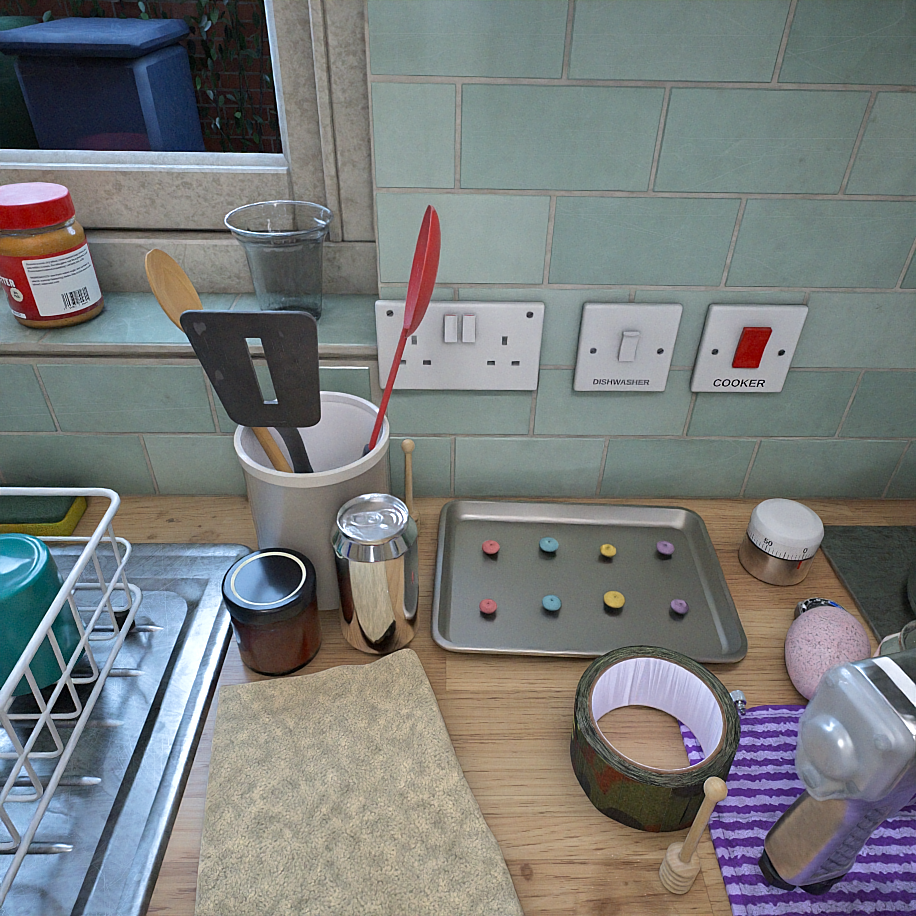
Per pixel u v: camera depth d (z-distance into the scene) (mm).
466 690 550
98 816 471
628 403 673
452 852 443
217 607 611
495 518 711
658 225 572
